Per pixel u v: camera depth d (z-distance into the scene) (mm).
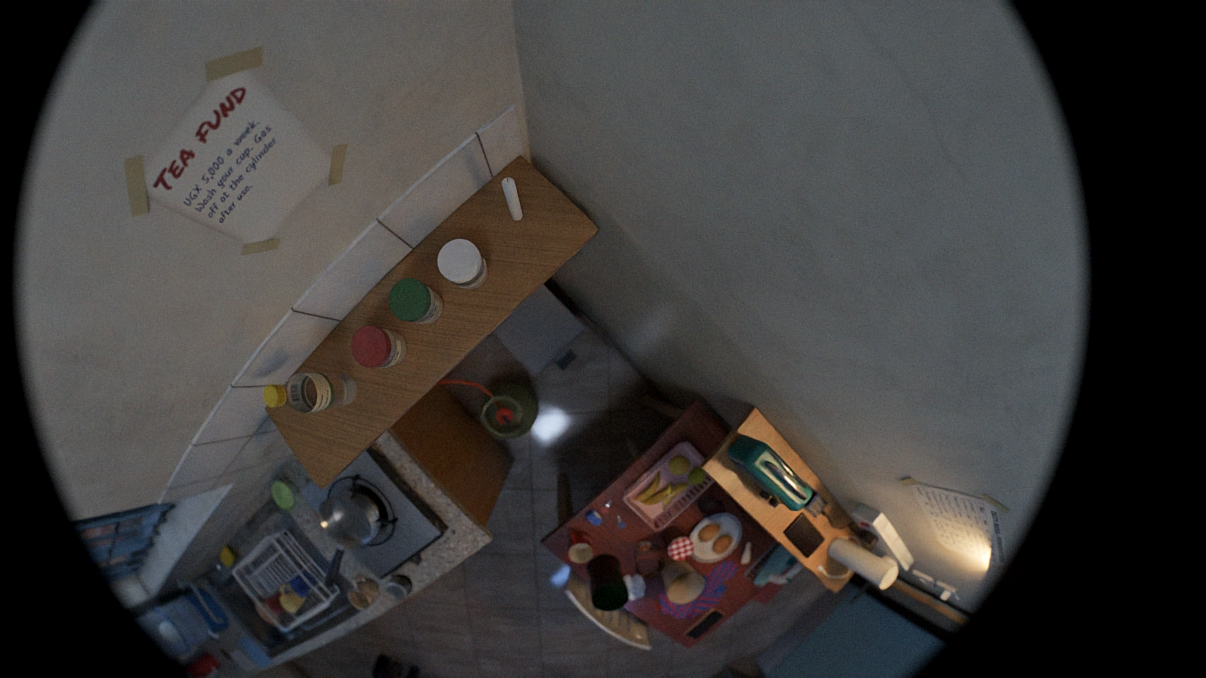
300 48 243
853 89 171
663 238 581
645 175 483
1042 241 86
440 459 1164
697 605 980
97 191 143
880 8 114
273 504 934
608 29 313
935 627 570
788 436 737
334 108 329
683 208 468
